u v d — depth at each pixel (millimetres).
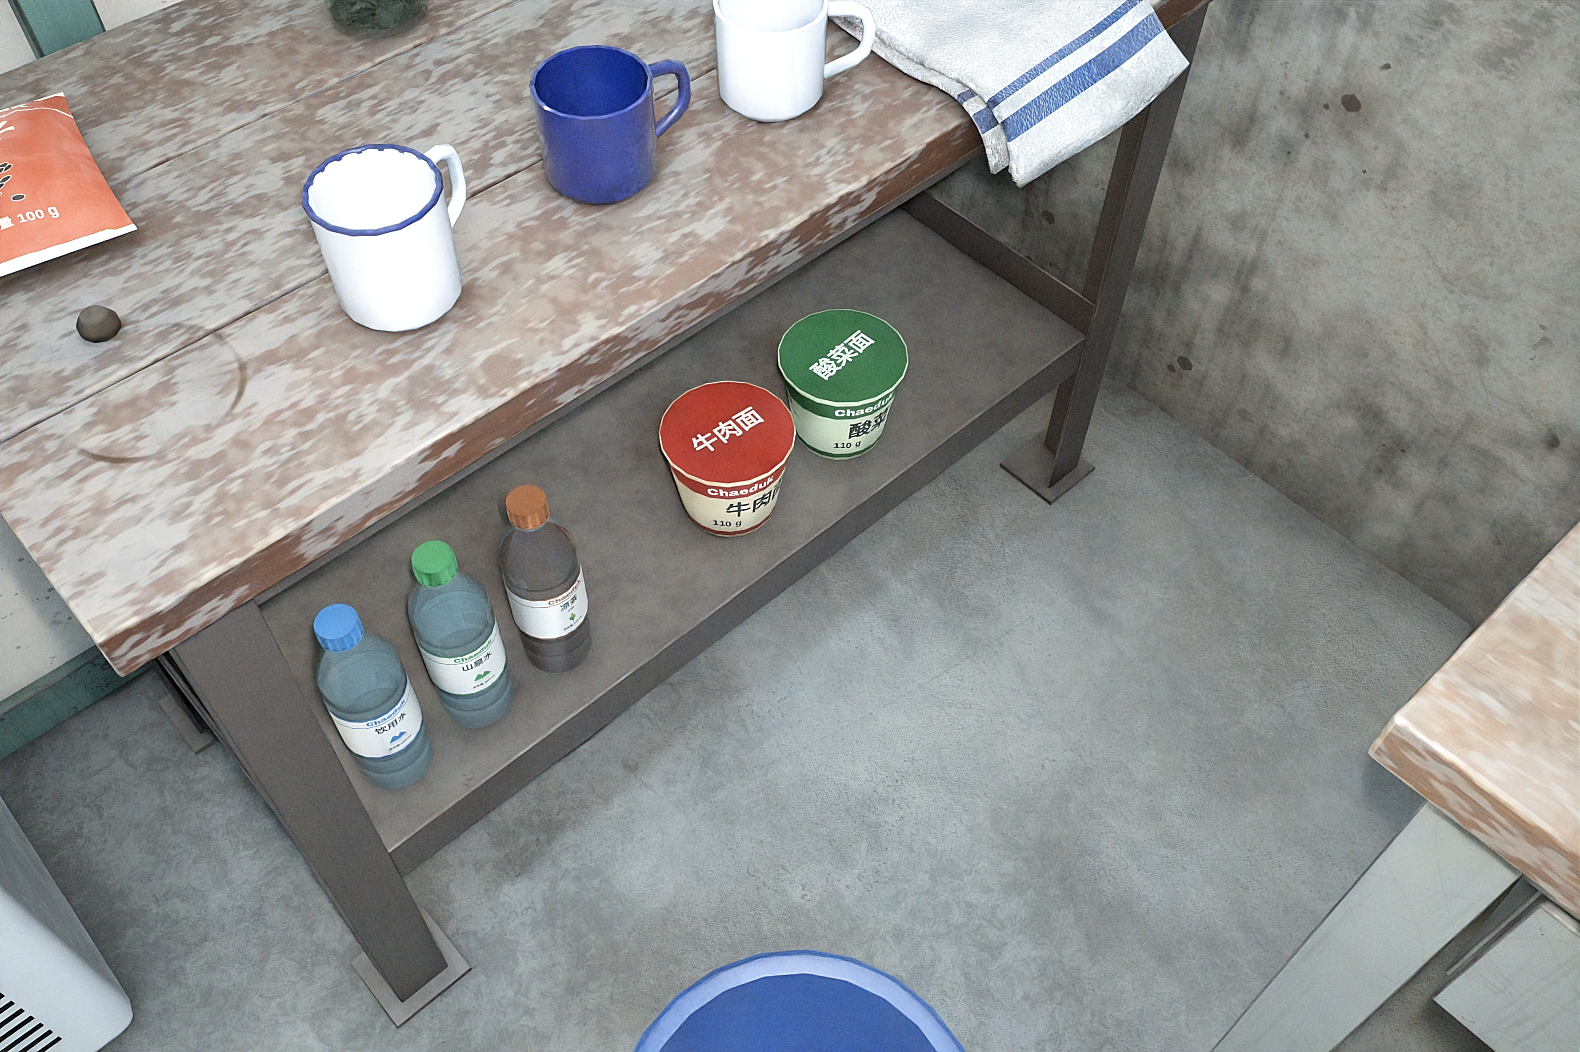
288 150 918
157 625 708
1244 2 1302
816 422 1323
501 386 793
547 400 815
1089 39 957
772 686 1460
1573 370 1256
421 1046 1236
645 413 1411
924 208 1574
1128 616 1517
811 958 1009
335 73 968
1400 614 1521
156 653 720
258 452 762
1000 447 1661
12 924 1033
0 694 1357
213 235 867
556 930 1300
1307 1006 832
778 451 1244
